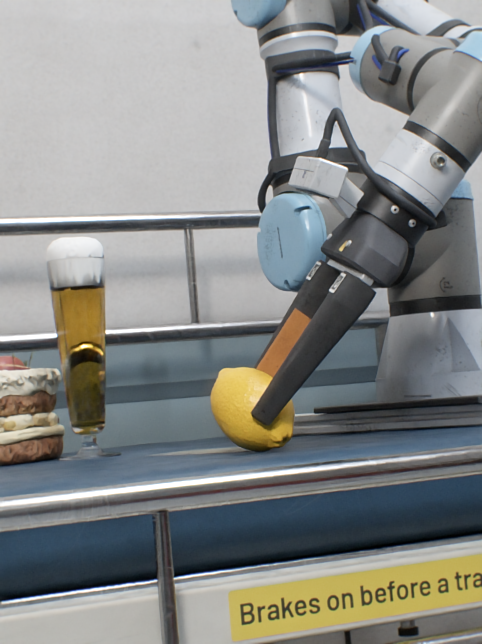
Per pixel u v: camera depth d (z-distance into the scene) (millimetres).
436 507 1089
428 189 1114
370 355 1877
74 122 1756
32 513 896
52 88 1748
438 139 1112
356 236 1100
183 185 1810
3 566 952
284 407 1123
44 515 900
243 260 1836
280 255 1305
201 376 1776
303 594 999
